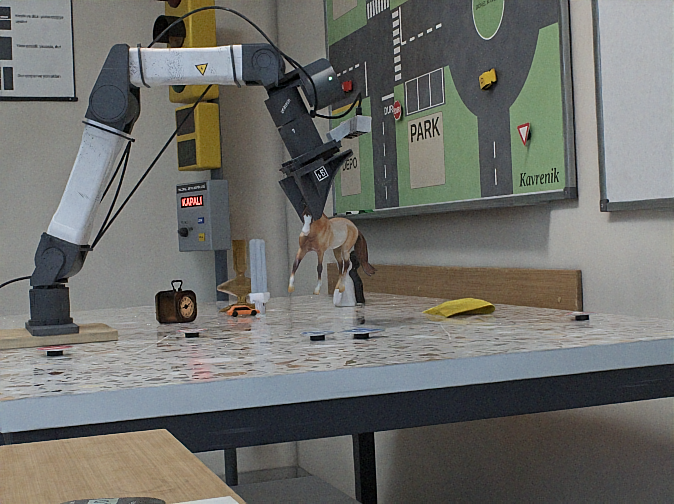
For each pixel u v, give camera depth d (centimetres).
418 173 269.5
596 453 200.3
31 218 360.2
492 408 122.9
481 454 246.7
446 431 264.7
